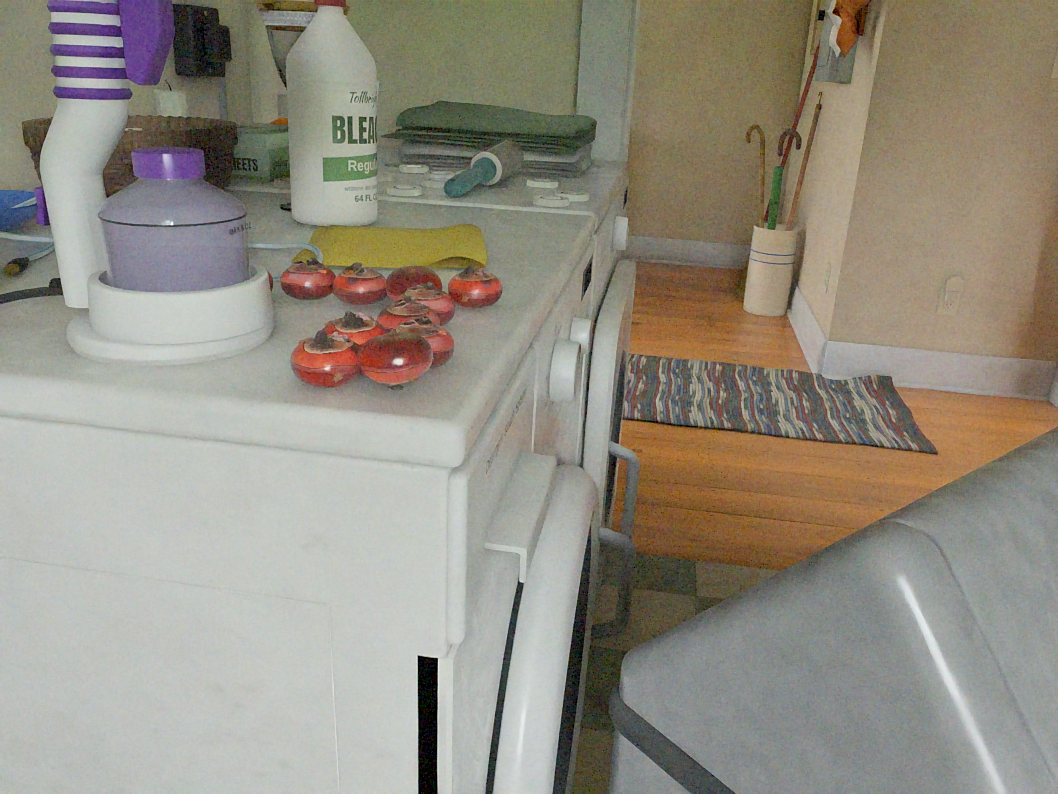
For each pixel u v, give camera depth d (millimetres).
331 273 614
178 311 470
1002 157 2954
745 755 562
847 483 2458
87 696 521
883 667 464
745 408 2964
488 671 596
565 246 850
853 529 2205
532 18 1669
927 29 2852
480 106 1578
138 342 473
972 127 2936
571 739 1050
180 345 475
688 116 4897
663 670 611
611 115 1693
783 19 4640
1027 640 479
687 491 2363
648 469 2482
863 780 490
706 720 585
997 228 3039
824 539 2149
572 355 726
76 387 445
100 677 513
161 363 474
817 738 511
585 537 784
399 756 497
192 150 487
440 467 427
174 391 441
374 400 442
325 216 865
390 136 1411
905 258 3126
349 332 480
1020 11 2789
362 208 880
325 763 508
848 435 2772
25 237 725
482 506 482
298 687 490
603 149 1719
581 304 958
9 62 1147
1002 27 2814
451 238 793
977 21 2819
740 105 4831
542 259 787
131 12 452
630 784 669
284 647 481
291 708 497
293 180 871
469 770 559
